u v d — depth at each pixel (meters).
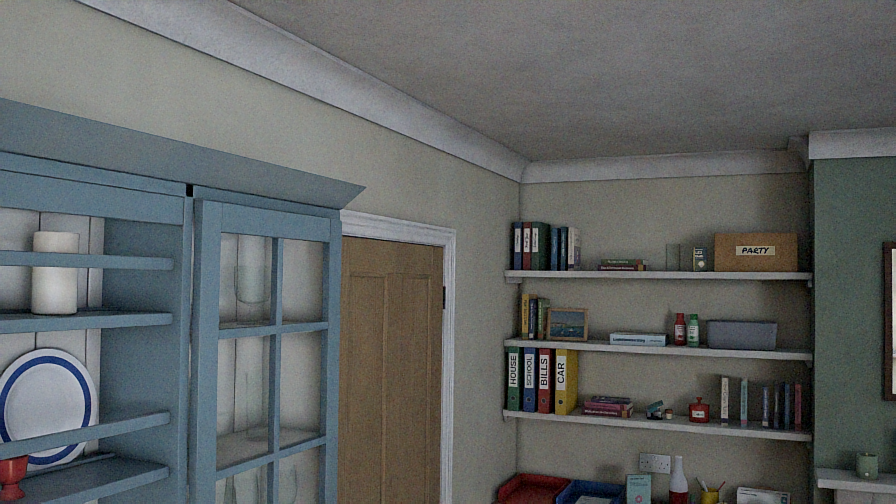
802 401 3.169
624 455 3.480
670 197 3.450
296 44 1.836
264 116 1.844
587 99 2.402
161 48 1.522
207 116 1.652
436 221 2.809
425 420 2.734
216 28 1.638
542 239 3.546
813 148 2.860
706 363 3.346
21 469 1.031
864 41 1.753
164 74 1.530
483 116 2.681
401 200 2.540
